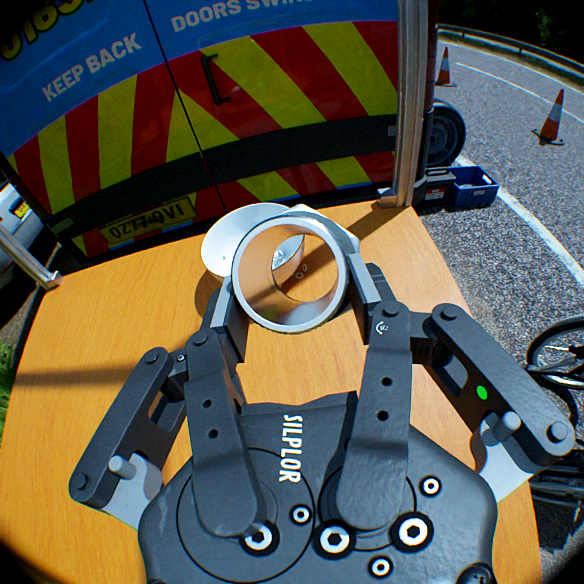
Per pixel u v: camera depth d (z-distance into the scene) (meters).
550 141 2.233
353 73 0.778
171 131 0.863
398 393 0.057
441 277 0.482
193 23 0.563
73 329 0.569
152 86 0.706
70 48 0.492
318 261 0.553
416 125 0.439
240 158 1.003
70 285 0.674
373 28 0.631
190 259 0.624
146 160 0.934
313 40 0.671
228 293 0.111
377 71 0.765
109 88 0.668
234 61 0.704
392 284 0.492
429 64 0.729
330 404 0.065
